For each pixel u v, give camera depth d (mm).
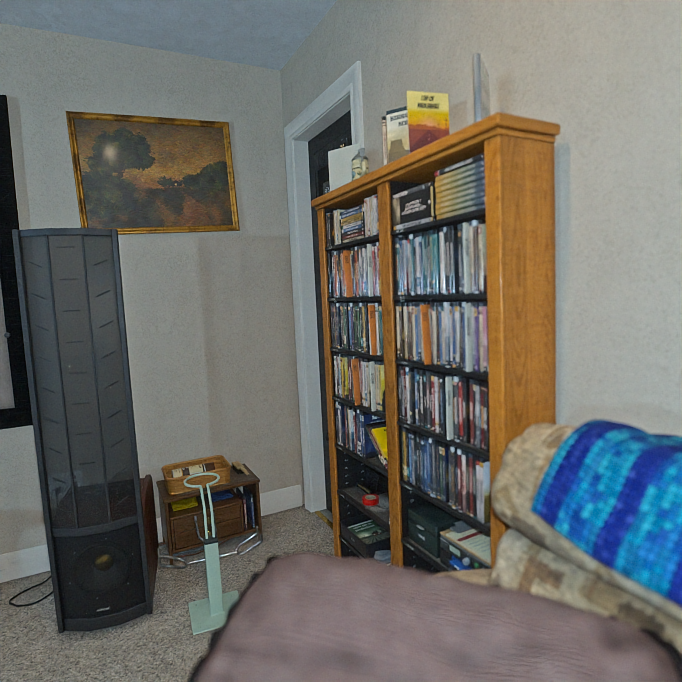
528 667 531
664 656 564
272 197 2606
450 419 1252
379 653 576
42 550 2190
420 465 1401
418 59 1545
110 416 1724
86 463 1699
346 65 1954
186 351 2448
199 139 2392
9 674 1573
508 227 1043
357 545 1791
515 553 879
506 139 1025
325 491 2726
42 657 1649
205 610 1869
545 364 1127
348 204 1747
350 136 2131
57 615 1728
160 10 1981
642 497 663
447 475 1304
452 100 1423
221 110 2449
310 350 2626
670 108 897
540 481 821
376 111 1788
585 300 1094
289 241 2668
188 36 2193
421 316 1305
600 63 1011
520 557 867
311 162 2518
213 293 2492
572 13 1056
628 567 629
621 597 708
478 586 662
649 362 976
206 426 2520
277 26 2149
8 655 1662
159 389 2398
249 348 2601
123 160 2239
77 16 1987
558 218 1138
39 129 2090
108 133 2202
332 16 2021
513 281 1061
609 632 579
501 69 1249
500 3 1231
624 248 1002
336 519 1920
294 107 2453
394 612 614
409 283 1370
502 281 1044
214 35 2197
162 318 2383
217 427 2547
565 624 577
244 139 2514
